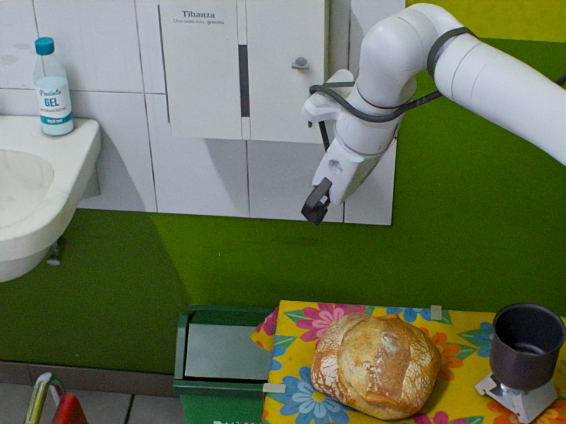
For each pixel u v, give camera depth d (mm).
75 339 2446
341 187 1272
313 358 1555
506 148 1975
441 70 1038
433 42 1080
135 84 1959
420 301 2253
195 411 2110
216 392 2057
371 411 1506
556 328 1476
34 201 1980
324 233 2157
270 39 1726
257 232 2174
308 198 1282
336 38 1853
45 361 2510
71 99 1995
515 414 1518
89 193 2054
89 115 2015
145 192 2126
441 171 2025
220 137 1866
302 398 1550
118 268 2281
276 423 1511
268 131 1847
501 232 2108
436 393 1555
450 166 2016
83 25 1886
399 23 1070
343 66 1889
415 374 1493
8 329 2450
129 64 1931
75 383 2539
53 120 1936
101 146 2018
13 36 1915
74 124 1995
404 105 1140
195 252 2227
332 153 1247
